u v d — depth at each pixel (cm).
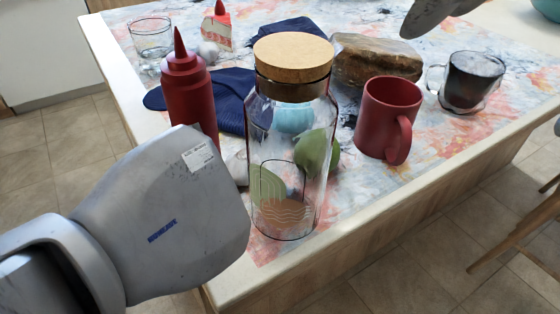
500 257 139.6
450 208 158.2
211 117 39.0
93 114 206.4
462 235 147.3
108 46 75.4
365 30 84.6
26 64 184.6
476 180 163.2
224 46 74.0
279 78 25.6
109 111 209.0
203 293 79.4
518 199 163.1
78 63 199.1
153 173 16.0
